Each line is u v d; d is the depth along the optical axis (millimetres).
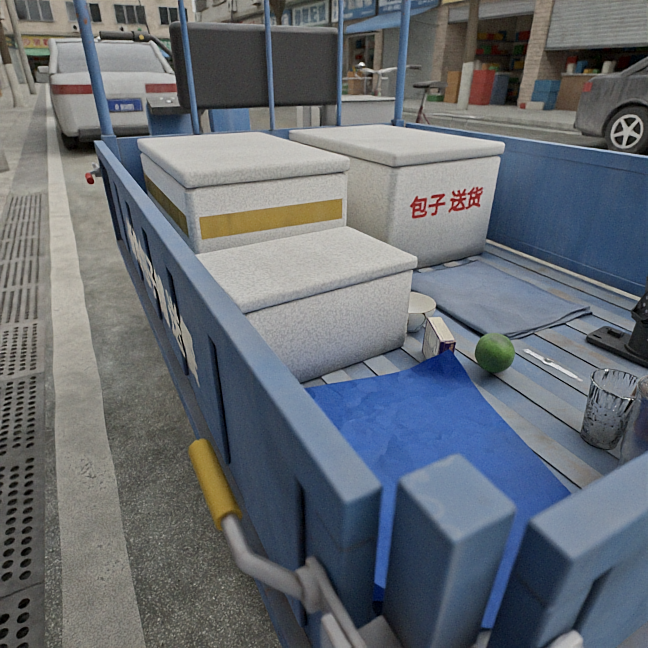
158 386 1695
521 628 207
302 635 397
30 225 3465
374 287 766
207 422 593
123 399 1628
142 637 944
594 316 989
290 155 1000
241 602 1006
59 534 1154
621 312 1005
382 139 1231
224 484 291
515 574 203
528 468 608
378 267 754
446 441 651
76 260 2821
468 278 1151
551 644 208
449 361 765
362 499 201
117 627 961
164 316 760
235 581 1048
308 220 997
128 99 6156
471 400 732
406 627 219
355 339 794
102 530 1164
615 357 848
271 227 963
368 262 769
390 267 766
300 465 237
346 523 203
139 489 1278
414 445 644
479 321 932
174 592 1026
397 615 225
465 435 661
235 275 721
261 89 1396
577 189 1127
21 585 1041
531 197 1247
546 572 185
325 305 725
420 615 203
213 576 1058
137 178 1325
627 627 352
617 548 194
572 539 181
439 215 1166
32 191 4441
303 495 307
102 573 1064
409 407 717
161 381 1723
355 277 734
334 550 220
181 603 1005
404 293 811
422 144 1147
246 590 1030
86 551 1113
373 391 753
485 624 432
